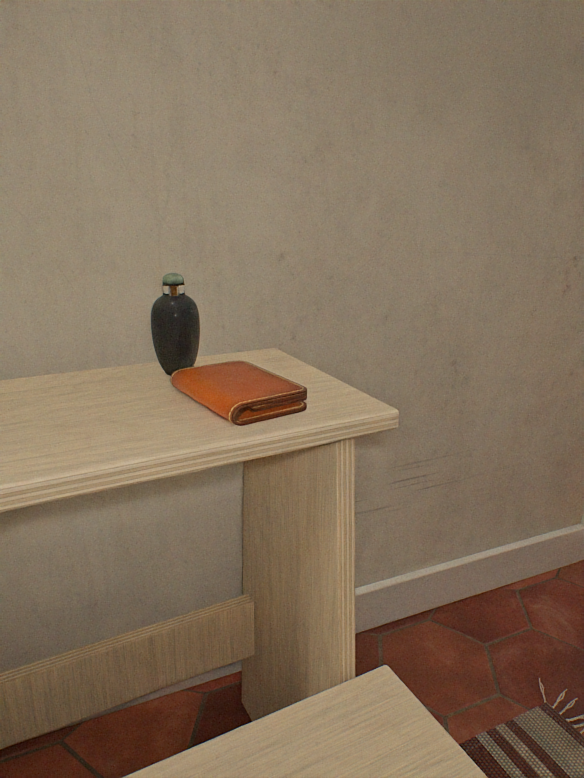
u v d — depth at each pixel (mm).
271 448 432
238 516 798
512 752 746
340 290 754
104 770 719
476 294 848
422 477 916
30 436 420
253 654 735
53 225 596
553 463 1037
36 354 627
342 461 490
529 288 886
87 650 632
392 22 674
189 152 628
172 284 537
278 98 648
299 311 740
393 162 729
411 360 837
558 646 928
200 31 596
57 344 633
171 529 761
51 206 590
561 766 730
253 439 423
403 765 454
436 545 978
